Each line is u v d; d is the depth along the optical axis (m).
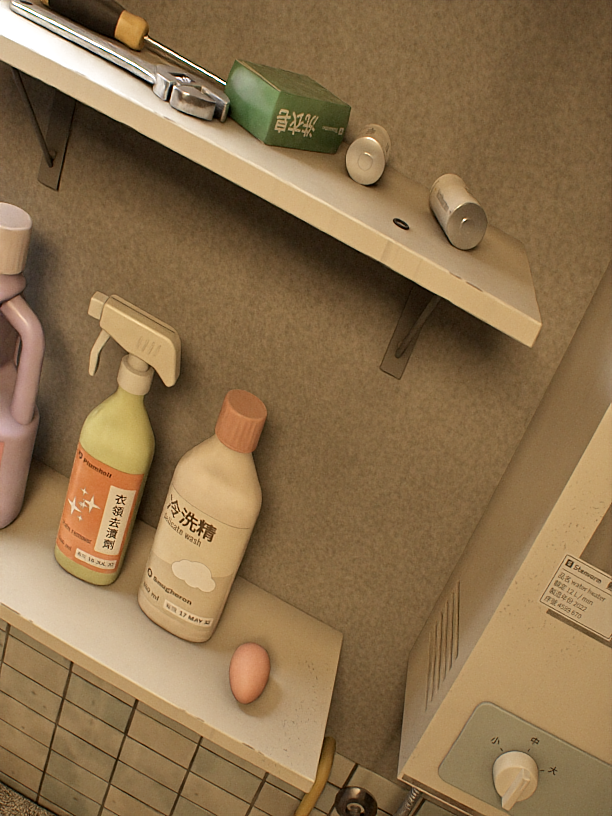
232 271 0.800
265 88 0.599
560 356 0.758
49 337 0.874
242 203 0.772
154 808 1.122
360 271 0.771
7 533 0.828
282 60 0.716
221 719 0.764
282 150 0.618
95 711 1.071
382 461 0.840
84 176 0.797
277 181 0.562
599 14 0.644
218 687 0.792
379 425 0.826
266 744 0.763
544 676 0.694
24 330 0.739
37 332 0.744
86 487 0.774
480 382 0.785
